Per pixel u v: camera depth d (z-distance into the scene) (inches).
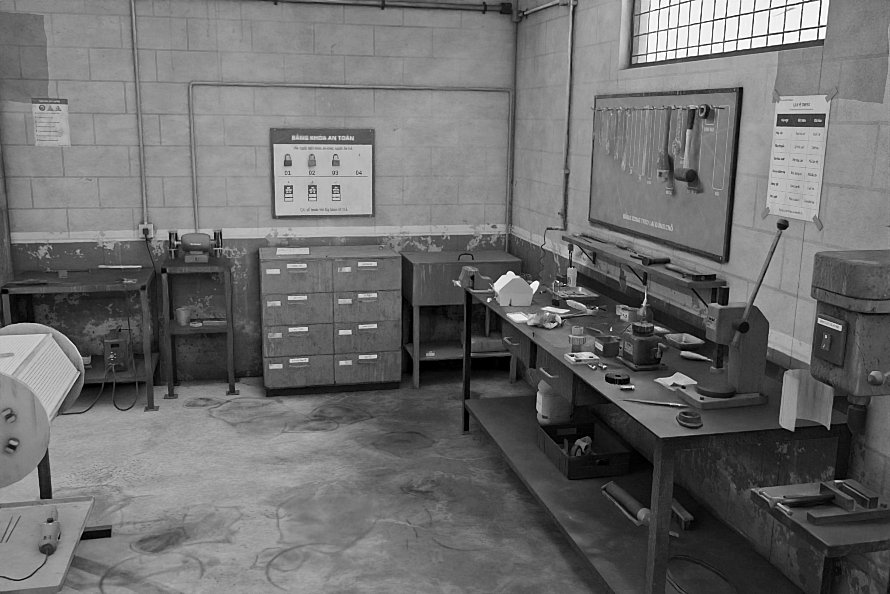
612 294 174.51
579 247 183.40
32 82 206.56
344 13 219.71
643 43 170.17
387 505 157.82
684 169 140.69
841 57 107.02
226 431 193.73
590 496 144.63
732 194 131.46
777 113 120.00
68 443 185.45
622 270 171.46
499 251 238.36
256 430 194.60
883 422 102.18
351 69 223.07
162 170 217.64
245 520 151.23
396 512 155.07
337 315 215.59
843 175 107.43
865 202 103.80
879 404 102.72
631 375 122.73
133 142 214.65
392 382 224.77
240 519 151.58
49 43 205.62
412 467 175.14
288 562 137.18
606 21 174.63
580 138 190.22
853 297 77.16
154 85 212.96
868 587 105.71
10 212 211.55
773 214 121.92
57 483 165.33
